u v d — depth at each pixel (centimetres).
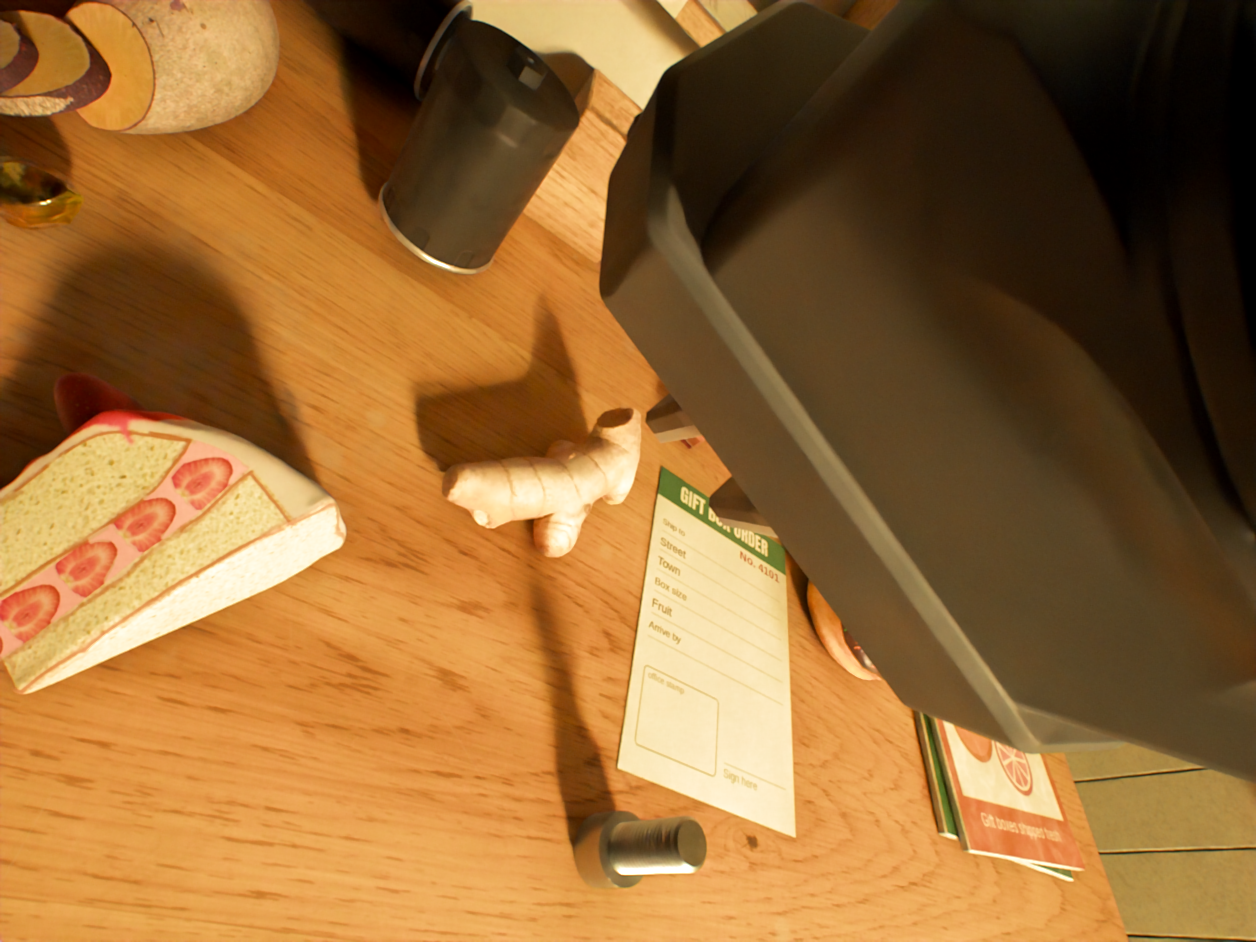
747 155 7.5
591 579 35.4
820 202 5.3
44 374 23.0
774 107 7.7
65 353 23.8
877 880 38.7
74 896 17.4
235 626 23.1
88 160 28.0
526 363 40.7
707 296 7.3
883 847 40.6
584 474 33.4
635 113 49.5
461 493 29.4
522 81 31.1
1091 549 5.5
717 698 37.2
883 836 41.1
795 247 5.9
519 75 30.9
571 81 52.1
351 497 28.4
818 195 5.3
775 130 7.7
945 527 6.9
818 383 6.9
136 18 26.7
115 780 19.1
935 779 47.1
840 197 5.1
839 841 38.2
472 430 35.0
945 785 47.5
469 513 32.2
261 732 22.0
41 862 17.4
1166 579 5.0
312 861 21.2
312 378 30.1
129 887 18.2
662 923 28.3
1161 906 78.5
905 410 6.2
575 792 28.6
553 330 44.3
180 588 18.9
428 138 32.0
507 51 31.8
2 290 23.4
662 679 35.1
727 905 30.9
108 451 19.3
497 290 42.4
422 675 26.6
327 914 20.8
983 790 49.5
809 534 9.0
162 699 20.7
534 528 33.2
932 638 8.2
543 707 29.6
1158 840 81.6
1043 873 52.0
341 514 27.7
